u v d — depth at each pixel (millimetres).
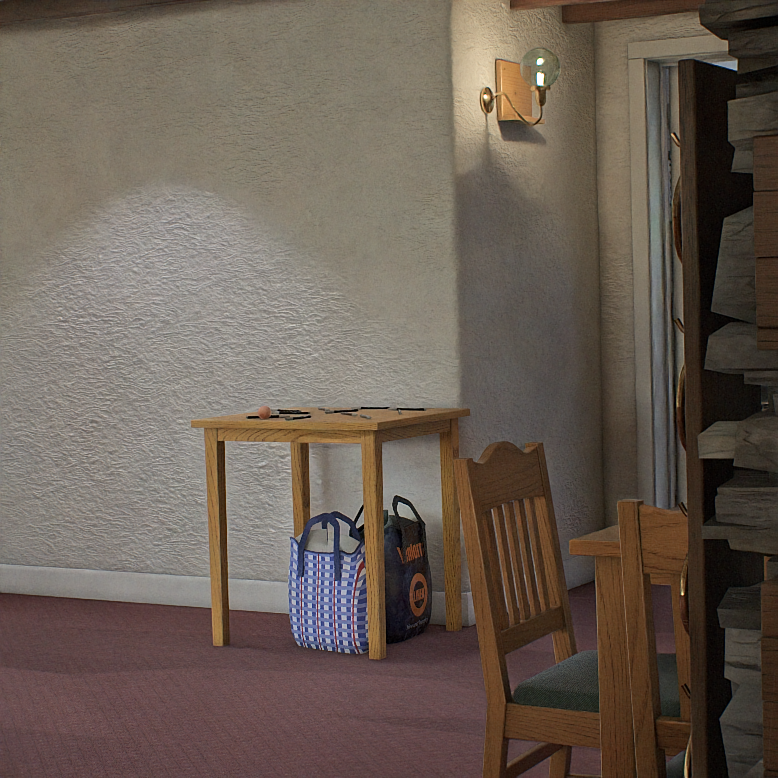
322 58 6494
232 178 6707
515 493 3438
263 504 6723
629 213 7252
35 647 6162
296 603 6037
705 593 1208
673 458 7419
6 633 6437
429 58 6287
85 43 6996
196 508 6870
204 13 6727
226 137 6708
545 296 6888
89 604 7005
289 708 5155
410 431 5968
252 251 6686
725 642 1184
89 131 7012
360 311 6478
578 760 4494
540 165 6849
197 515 6871
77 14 6468
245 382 6732
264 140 6632
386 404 6450
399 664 5718
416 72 6315
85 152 7027
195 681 5549
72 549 7172
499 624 3284
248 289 6703
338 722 4972
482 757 4553
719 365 1119
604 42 7259
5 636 6380
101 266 7017
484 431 6463
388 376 6438
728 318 1244
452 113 6270
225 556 6098
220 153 6725
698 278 1196
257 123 6642
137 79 6890
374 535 5780
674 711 3096
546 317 6898
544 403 6890
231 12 6669
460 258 6307
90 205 7030
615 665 2954
